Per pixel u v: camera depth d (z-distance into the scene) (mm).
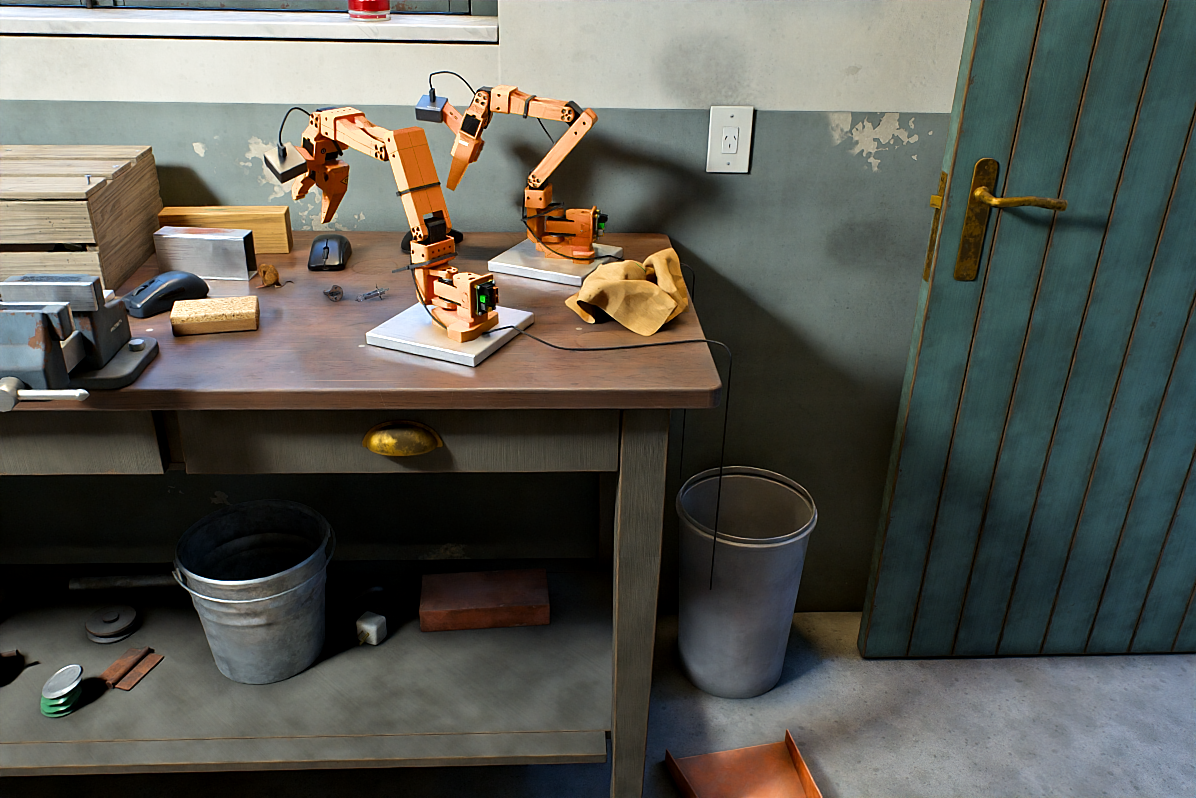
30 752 1554
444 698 1680
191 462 1288
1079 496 1919
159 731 1599
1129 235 1682
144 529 2034
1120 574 2011
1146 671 2073
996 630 2061
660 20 1642
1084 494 1918
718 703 1961
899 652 2075
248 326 1351
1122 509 1938
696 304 1872
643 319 1386
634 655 1469
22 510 1999
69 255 1412
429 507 2045
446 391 1212
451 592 1857
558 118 1505
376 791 1749
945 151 1637
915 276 1869
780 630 1918
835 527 2120
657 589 1417
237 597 1589
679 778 1756
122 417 1254
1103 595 2034
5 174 1458
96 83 1642
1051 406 1825
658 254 1446
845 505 2095
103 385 1185
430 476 2012
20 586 1923
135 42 1616
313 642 1728
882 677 2038
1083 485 1908
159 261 1524
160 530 2037
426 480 2015
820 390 1968
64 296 1145
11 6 1733
